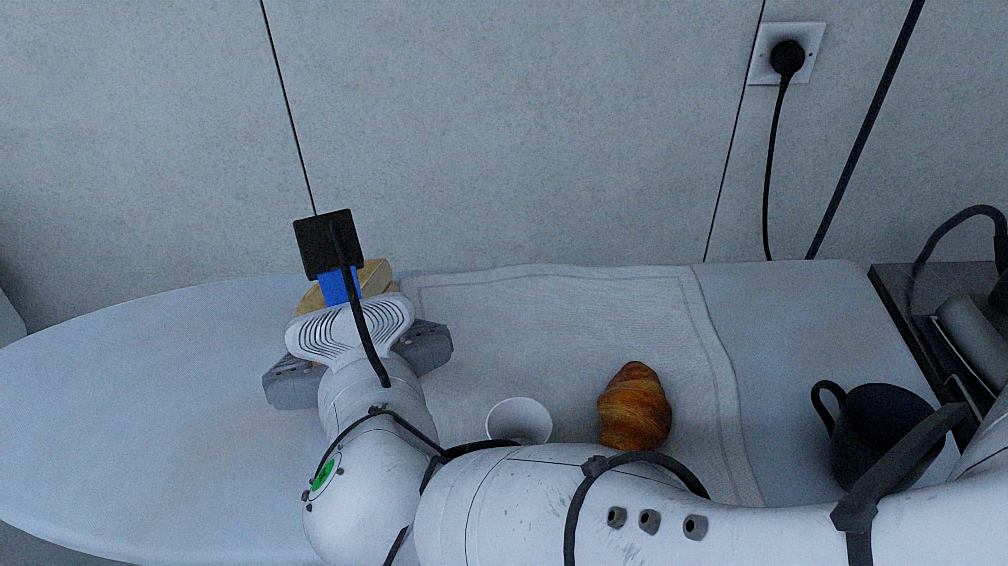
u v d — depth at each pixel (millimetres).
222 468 722
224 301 899
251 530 672
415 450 361
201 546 661
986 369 765
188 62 878
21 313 1180
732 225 1078
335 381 482
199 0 825
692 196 1039
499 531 246
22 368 823
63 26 842
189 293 910
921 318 864
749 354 820
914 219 1077
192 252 1094
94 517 684
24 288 1140
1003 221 796
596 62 890
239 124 940
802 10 848
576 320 863
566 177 1011
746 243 1104
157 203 1028
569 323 860
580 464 236
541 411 697
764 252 1118
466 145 971
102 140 953
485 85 909
